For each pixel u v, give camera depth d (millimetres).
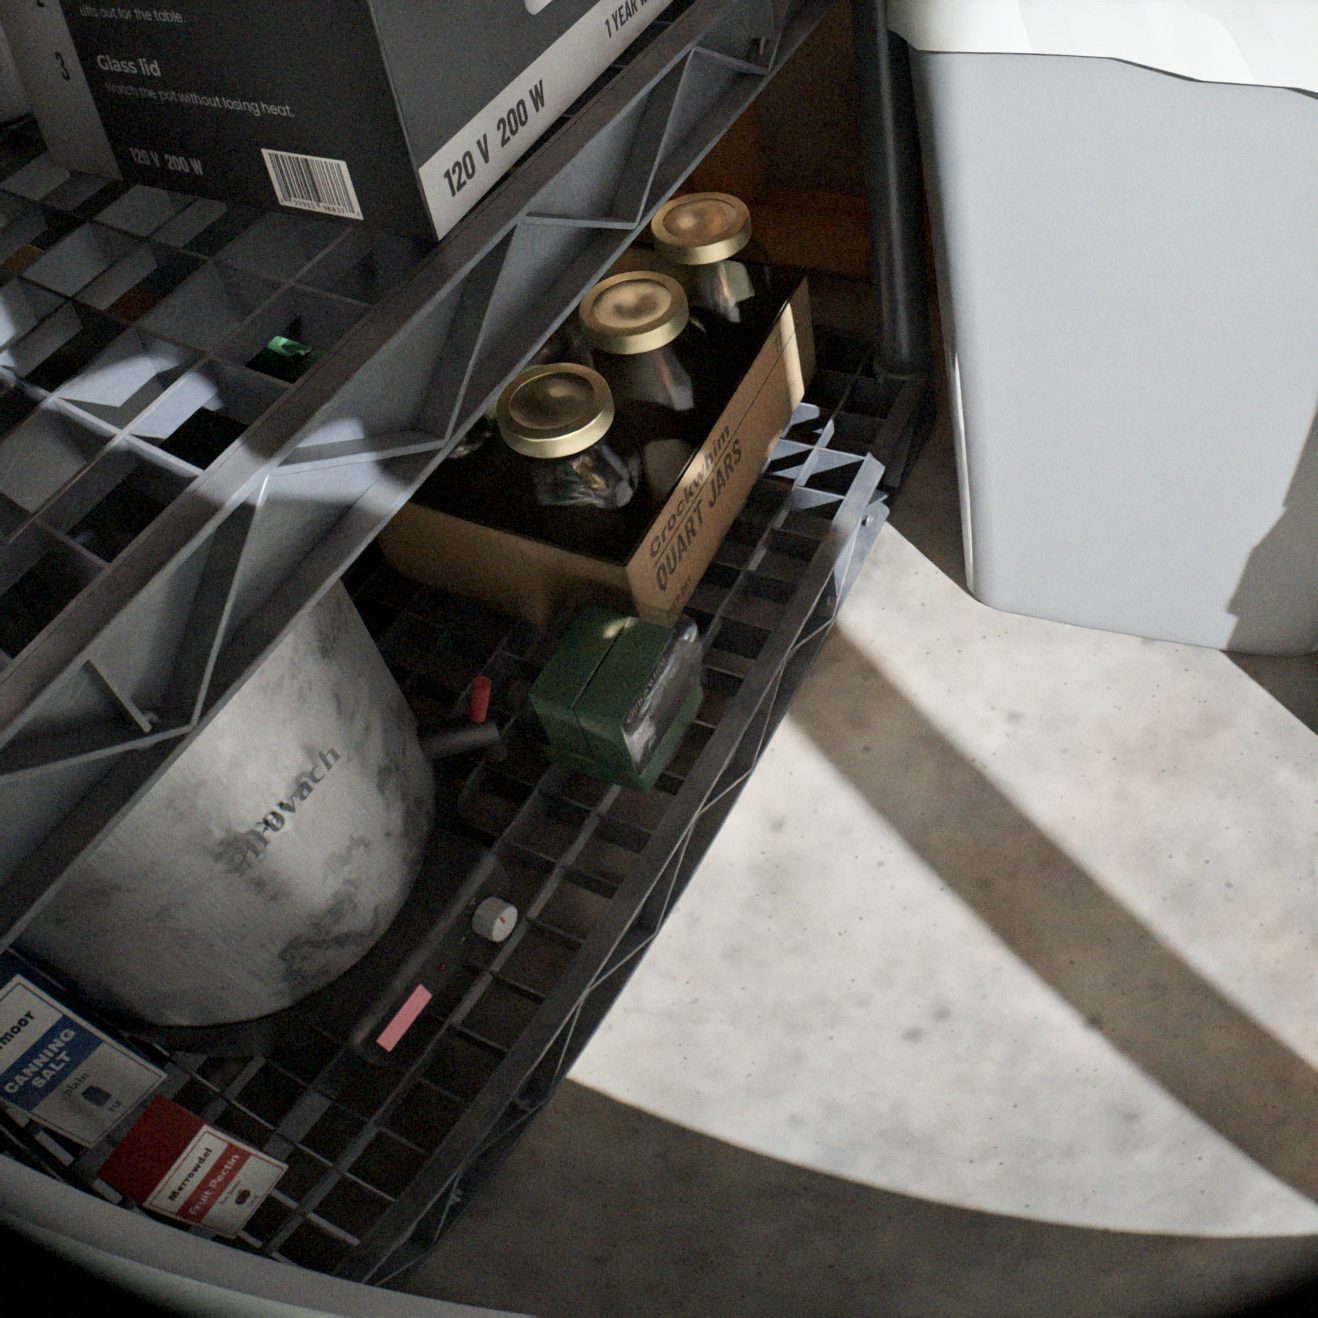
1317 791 614
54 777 258
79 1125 379
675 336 778
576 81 492
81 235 453
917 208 882
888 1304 350
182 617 307
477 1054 536
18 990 372
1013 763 694
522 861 625
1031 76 581
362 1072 519
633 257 989
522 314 456
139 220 481
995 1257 371
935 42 589
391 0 380
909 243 890
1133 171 581
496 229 416
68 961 397
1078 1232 375
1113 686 733
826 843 662
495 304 440
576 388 725
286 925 448
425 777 586
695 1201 435
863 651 800
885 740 728
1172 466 667
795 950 593
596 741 632
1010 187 619
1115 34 542
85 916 379
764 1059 524
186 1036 444
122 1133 407
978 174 624
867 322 1132
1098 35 547
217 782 412
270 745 441
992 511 754
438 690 734
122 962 400
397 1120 488
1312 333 579
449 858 551
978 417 716
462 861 549
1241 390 618
